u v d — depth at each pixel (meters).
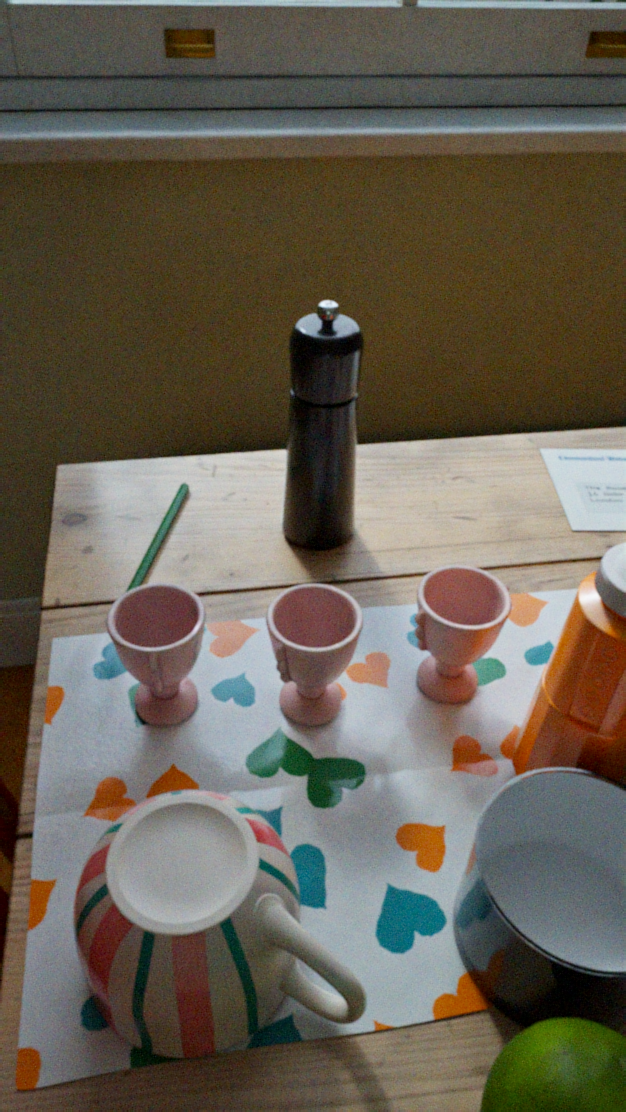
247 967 0.336
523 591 0.592
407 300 1.181
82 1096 0.351
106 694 0.510
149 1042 0.353
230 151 0.983
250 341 1.183
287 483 0.596
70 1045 0.364
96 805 0.452
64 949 0.395
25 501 1.298
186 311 1.139
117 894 0.337
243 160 1.025
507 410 1.332
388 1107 0.351
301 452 0.569
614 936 0.398
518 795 0.404
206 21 1.004
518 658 0.543
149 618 0.487
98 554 0.608
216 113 1.035
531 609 0.577
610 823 0.410
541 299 1.214
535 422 1.357
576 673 0.390
